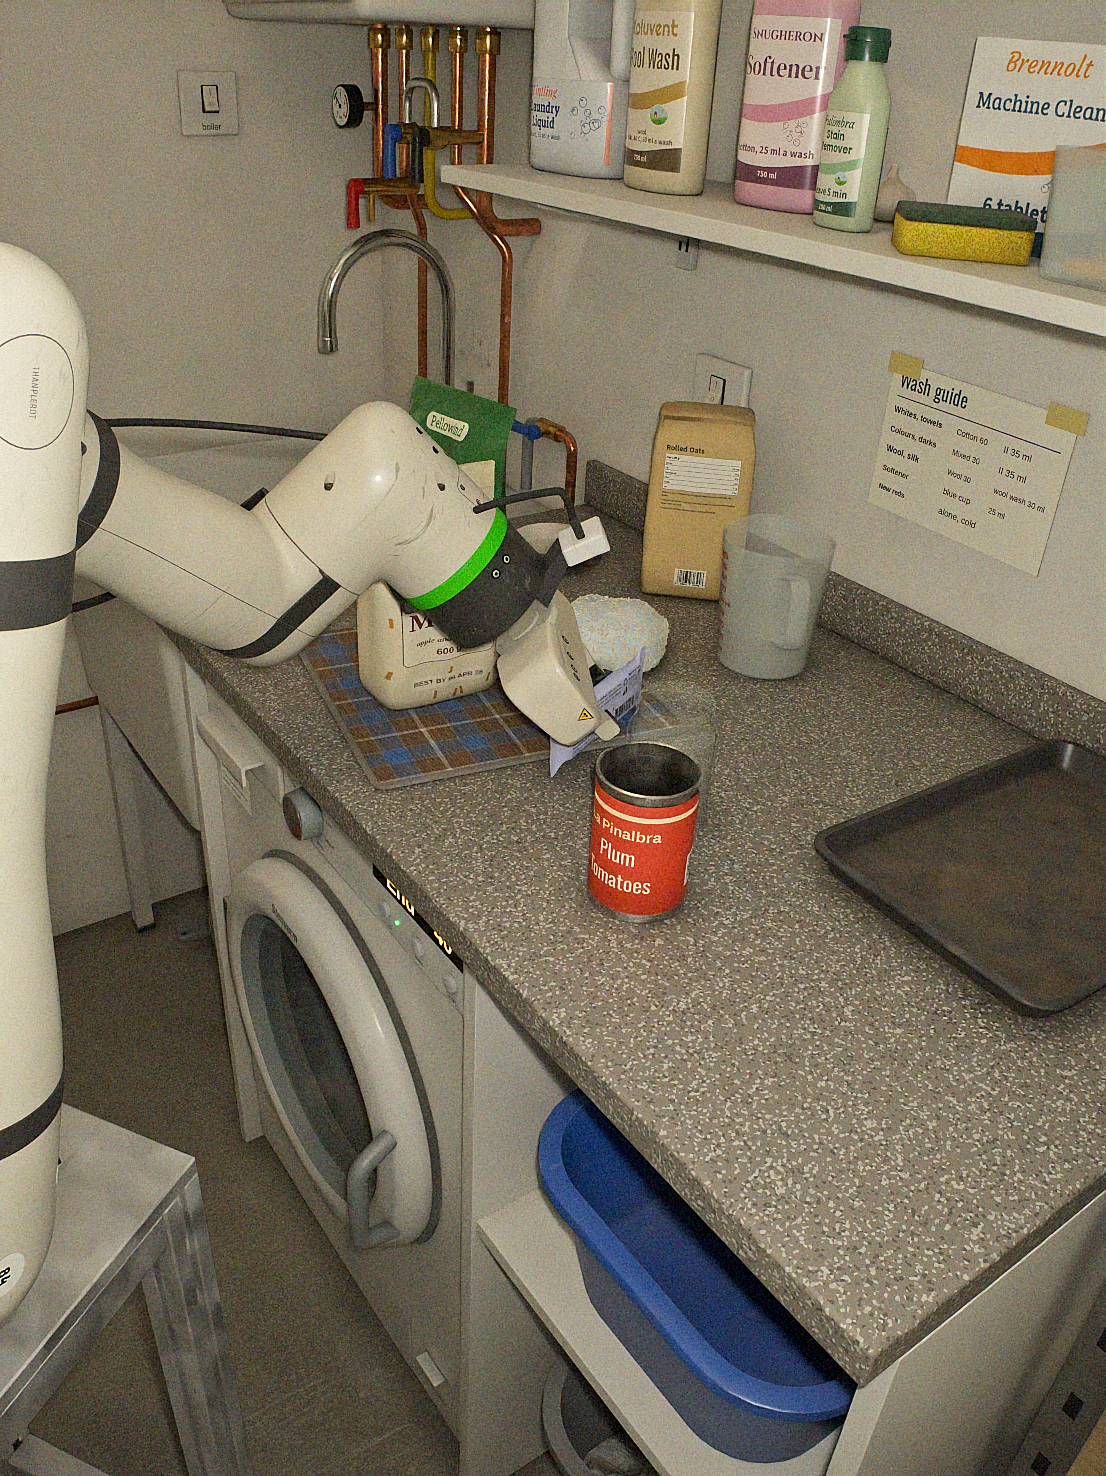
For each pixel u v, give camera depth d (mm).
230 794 1414
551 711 923
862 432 1214
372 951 1152
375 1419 1410
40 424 442
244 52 1660
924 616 1201
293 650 915
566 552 935
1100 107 815
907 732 1115
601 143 1191
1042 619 1097
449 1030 1044
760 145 1031
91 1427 1376
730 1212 647
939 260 839
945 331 1100
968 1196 659
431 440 888
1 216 1574
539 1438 1360
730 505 1289
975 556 1140
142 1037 1932
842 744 1089
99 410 1771
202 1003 2009
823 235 918
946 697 1180
